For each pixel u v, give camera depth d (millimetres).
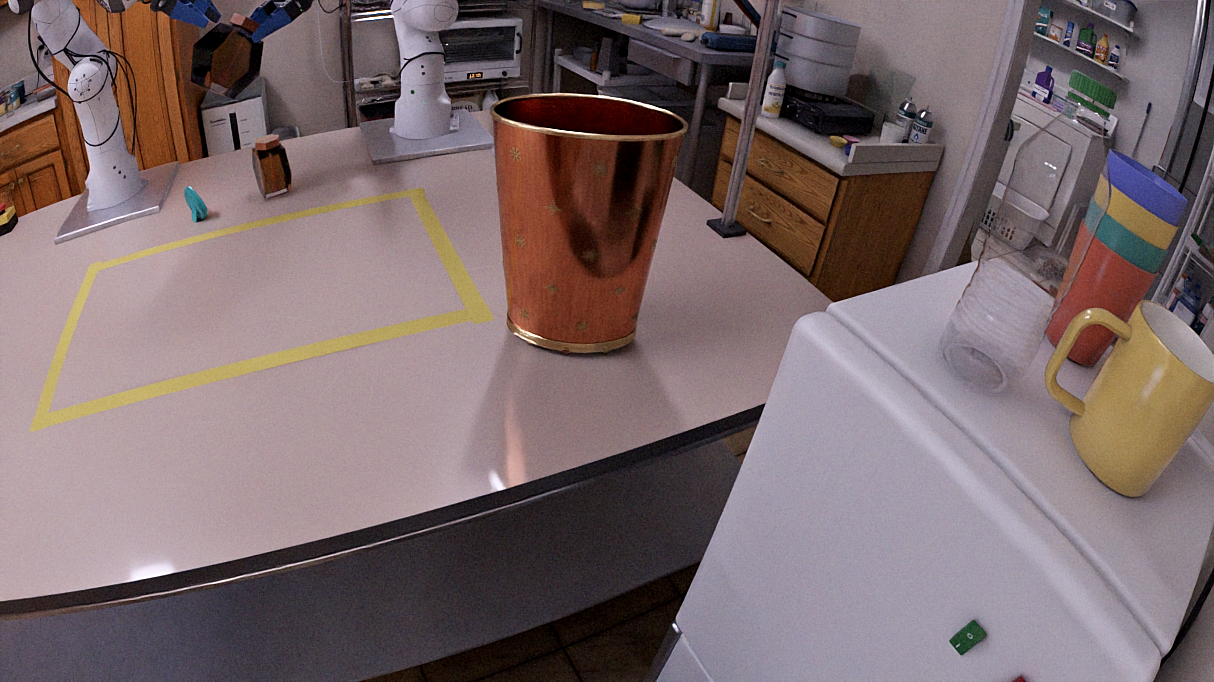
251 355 755
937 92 1706
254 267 928
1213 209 1697
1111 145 3020
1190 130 1704
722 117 2444
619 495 1252
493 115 633
